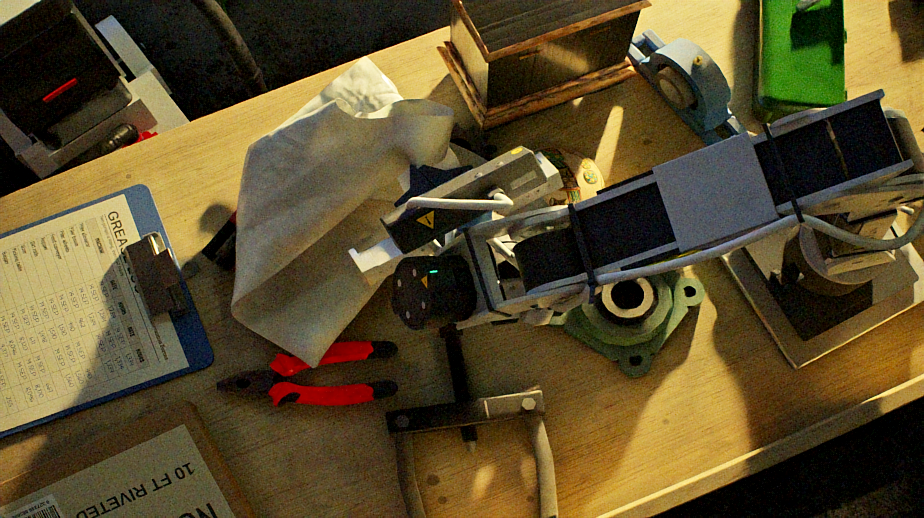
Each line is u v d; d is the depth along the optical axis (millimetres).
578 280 839
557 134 1224
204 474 1096
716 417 1143
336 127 1060
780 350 1159
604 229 832
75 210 1208
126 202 1209
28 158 2010
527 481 1130
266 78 2220
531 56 1063
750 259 1167
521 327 1171
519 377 1157
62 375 1160
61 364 1163
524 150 882
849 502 1987
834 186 736
